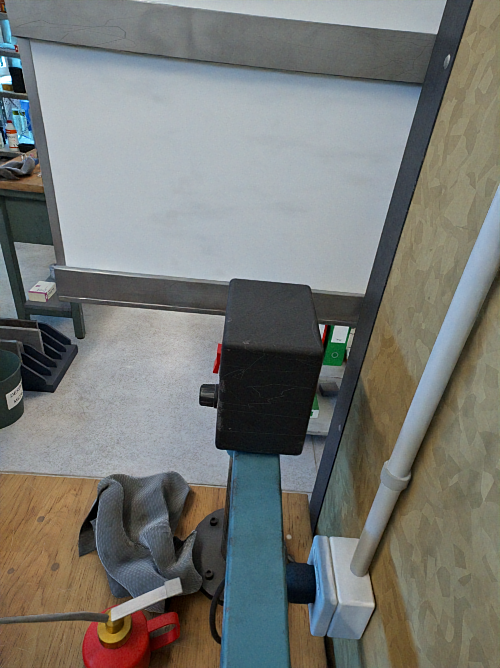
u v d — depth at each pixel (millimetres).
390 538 433
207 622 603
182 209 534
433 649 338
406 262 451
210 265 574
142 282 576
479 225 320
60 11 424
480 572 286
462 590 305
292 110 475
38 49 451
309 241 554
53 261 3315
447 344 311
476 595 289
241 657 313
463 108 363
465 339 309
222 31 429
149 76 460
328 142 491
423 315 399
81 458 1851
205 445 1967
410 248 444
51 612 598
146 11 422
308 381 398
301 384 400
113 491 700
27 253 3383
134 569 618
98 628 506
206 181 516
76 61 455
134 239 556
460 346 310
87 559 658
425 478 369
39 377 2105
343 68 444
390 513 416
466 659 296
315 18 432
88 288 582
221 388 405
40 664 552
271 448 446
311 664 575
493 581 273
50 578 632
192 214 537
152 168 509
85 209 537
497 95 315
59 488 751
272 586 354
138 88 466
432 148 415
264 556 373
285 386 401
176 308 597
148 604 501
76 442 1918
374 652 454
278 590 352
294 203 528
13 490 741
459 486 317
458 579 310
